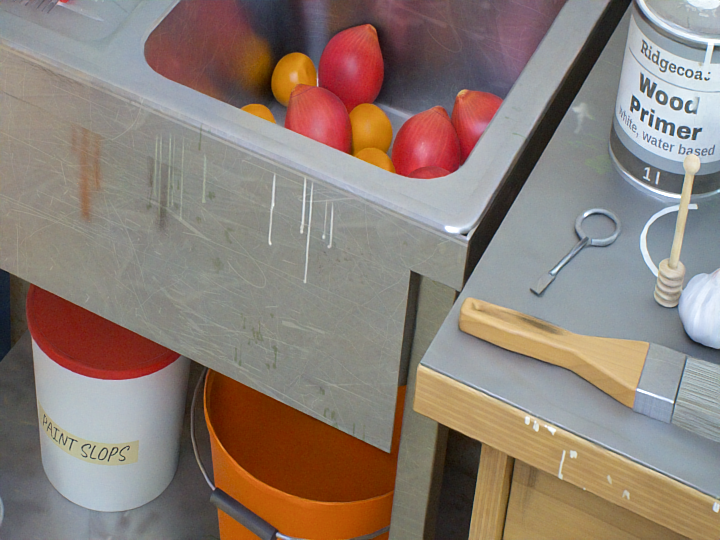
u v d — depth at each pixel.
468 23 1.995
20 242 1.863
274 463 2.254
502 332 1.442
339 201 1.638
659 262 1.533
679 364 1.420
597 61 1.728
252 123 1.683
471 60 2.011
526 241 1.542
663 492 1.373
